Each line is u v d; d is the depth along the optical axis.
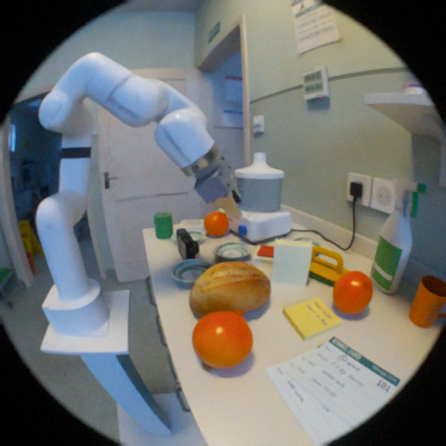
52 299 0.331
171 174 1.840
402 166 0.377
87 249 2.663
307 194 0.740
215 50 1.233
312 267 0.452
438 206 0.295
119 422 0.628
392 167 0.407
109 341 0.342
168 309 0.362
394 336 0.236
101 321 0.373
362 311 0.317
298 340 0.282
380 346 0.228
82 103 0.291
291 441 0.126
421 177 0.330
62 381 0.764
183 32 1.537
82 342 0.322
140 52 1.473
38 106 3.011
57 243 0.300
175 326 0.321
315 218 0.701
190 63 1.702
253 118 0.978
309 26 0.477
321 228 0.678
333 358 0.231
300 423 0.147
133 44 1.408
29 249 2.004
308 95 0.595
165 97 0.319
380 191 0.449
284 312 0.338
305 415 0.156
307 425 0.142
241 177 0.614
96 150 1.644
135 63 1.502
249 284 0.322
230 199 0.380
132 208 1.812
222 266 0.357
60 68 1.180
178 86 1.618
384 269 0.353
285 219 0.645
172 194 1.909
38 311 1.310
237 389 0.208
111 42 1.304
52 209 0.287
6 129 1.142
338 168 0.585
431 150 0.285
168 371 1.046
